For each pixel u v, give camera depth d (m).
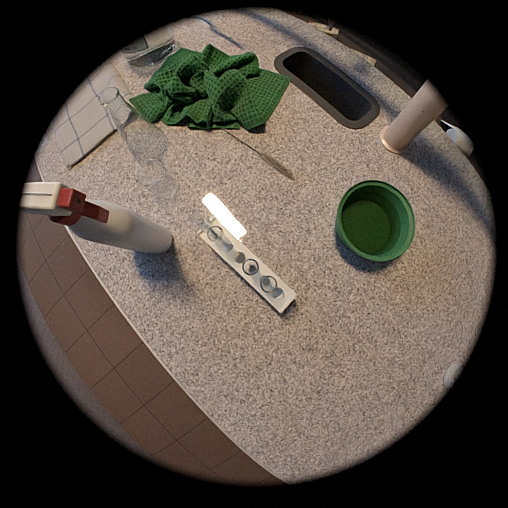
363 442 0.336
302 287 0.377
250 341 0.365
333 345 0.363
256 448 0.338
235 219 0.394
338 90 0.469
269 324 0.369
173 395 1.158
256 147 0.414
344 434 0.339
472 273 0.377
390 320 0.368
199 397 0.351
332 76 0.451
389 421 0.341
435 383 0.348
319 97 0.427
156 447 1.106
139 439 1.112
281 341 0.365
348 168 0.407
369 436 0.337
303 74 0.508
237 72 0.369
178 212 0.397
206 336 0.366
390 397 0.348
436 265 0.380
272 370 0.358
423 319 0.367
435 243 0.386
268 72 0.438
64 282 1.250
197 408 1.148
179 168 0.409
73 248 1.280
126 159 0.413
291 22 0.470
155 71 0.446
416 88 0.554
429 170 0.408
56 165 0.415
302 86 0.432
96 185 0.406
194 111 0.403
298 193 0.401
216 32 0.464
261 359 0.361
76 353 1.187
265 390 0.353
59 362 1.091
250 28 0.465
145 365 1.182
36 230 1.300
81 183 0.408
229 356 0.361
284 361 0.360
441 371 0.352
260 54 0.449
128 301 0.375
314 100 0.427
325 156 0.411
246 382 0.355
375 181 0.343
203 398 0.351
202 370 0.358
